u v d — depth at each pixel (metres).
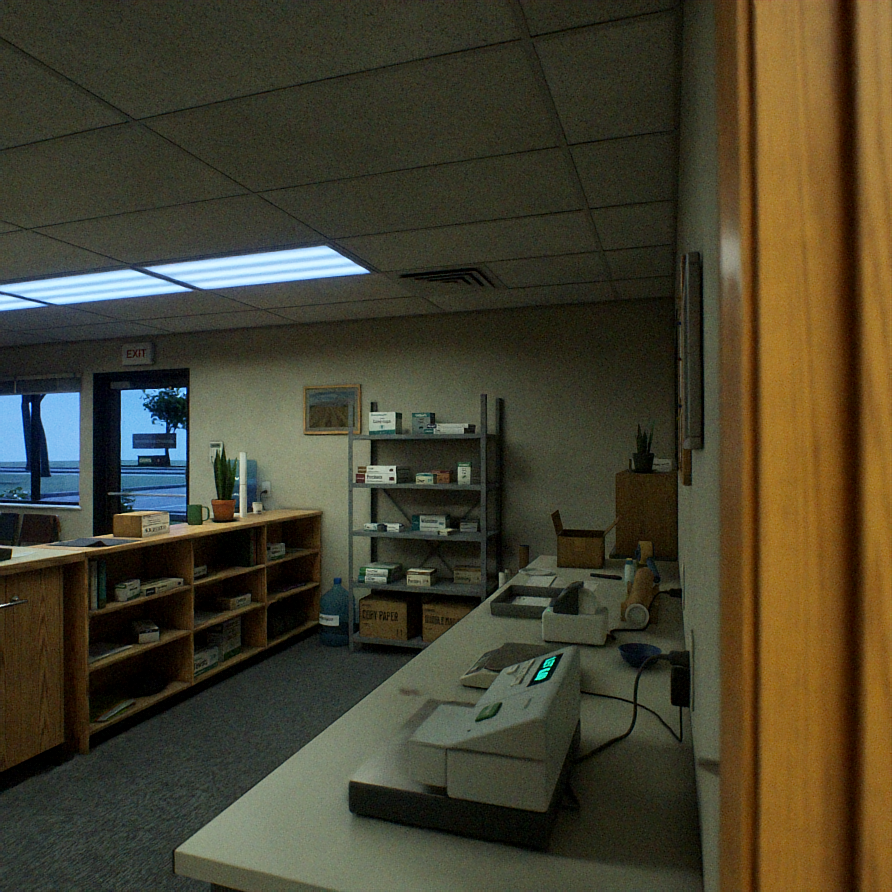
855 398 0.287
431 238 3.142
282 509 5.269
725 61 0.329
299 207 2.734
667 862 0.833
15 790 2.729
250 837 0.891
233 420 5.440
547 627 1.799
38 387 6.080
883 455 0.276
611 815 0.944
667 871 0.815
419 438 4.469
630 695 1.412
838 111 0.291
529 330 4.643
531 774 0.858
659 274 3.785
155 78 1.770
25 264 3.532
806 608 0.294
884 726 0.275
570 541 2.960
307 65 1.718
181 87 1.817
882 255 0.276
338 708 3.640
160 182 2.466
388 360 4.991
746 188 0.308
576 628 1.774
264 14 1.512
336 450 5.129
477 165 2.333
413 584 4.528
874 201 0.277
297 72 1.750
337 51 1.658
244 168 2.350
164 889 2.114
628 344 4.424
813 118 0.295
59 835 2.409
